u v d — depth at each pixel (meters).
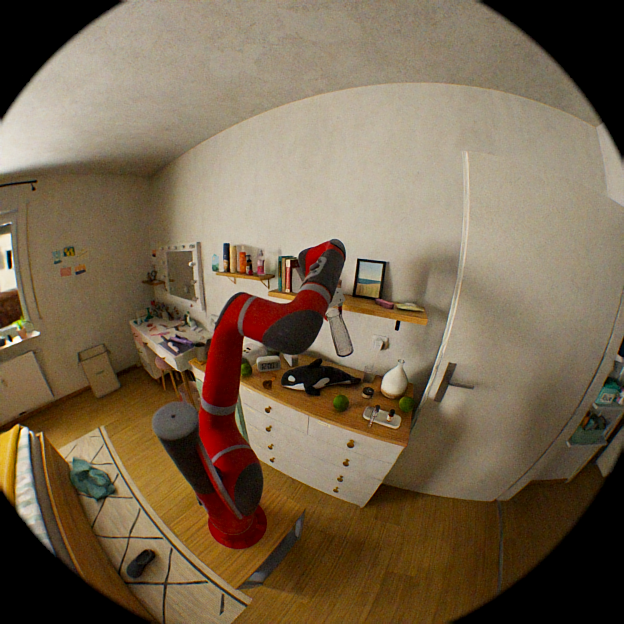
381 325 1.034
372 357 1.101
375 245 0.949
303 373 0.971
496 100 0.391
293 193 1.083
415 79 0.541
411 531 0.668
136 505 0.672
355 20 0.272
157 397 1.766
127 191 1.686
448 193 0.707
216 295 1.636
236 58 0.491
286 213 1.139
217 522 0.323
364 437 0.726
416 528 0.678
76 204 1.189
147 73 0.414
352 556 0.582
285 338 0.410
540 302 0.468
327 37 0.384
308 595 0.358
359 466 0.783
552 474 0.469
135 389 1.794
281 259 1.046
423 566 0.413
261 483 0.374
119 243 1.784
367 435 0.701
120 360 1.966
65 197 1.048
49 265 1.069
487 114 0.457
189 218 1.606
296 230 1.137
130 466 0.942
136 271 2.062
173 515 0.714
